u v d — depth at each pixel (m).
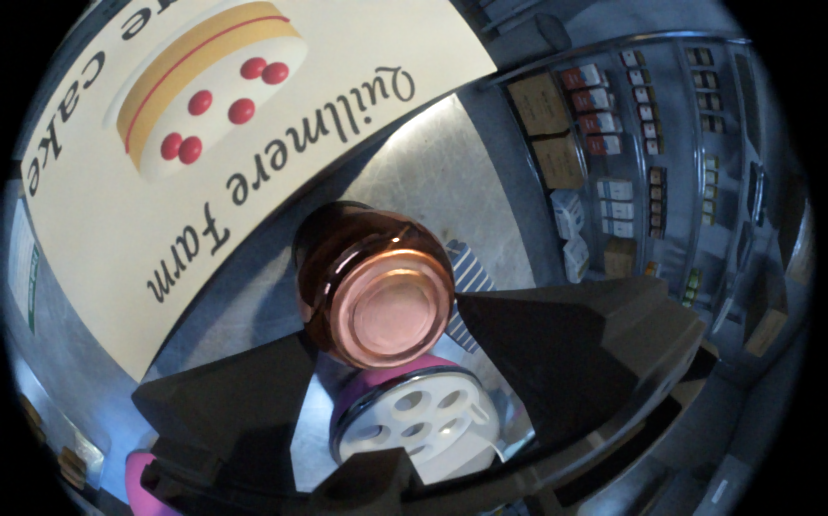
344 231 0.078
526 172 1.446
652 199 0.736
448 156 0.185
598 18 0.443
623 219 1.016
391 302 0.079
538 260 1.729
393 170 0.169
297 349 0.085
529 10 0.690
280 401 0.065
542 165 1.257
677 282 0.967
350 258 0.073
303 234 0.141
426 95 0.063
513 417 0.233
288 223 0.147
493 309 0.072
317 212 0.151
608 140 0.782
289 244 0.151
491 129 1.239
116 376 0.086
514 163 1.379
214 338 0.137
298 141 0.052
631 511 0.471
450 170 0.189
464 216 0.207
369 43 0.050
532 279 0.278
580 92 0.727
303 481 0.209
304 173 0.055
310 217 0.150
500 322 0.069
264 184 0.051
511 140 1.325
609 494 0.744
